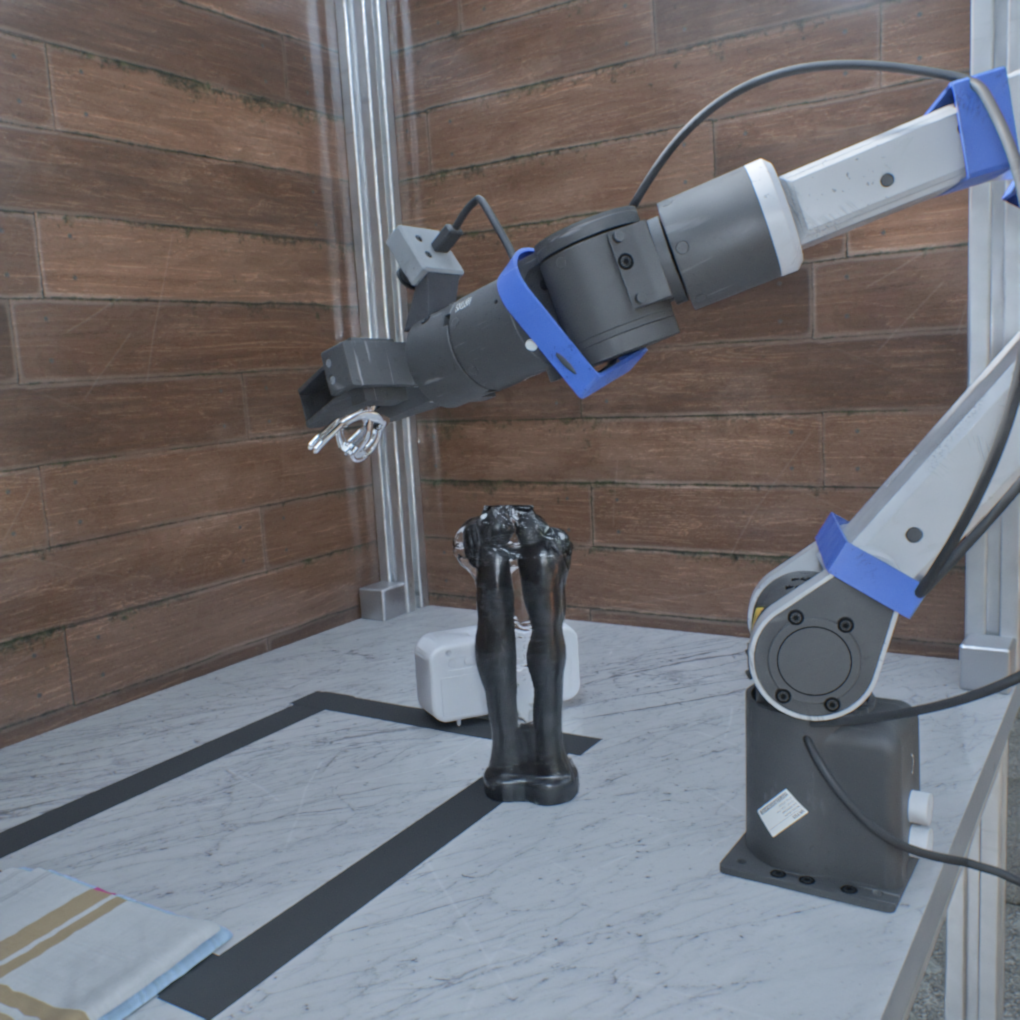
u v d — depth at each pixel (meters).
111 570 0.862
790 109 0.869
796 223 0.484
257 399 0.996
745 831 0.577
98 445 0.848
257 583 1.004
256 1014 0.437
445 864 0.559
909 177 0.466
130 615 0.880
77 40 0.820
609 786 0.649
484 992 0.443
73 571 0.832
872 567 0.472
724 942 0.470
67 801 0.676
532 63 0.997
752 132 0.890
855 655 0.482
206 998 0.450
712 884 0.522
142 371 0.882
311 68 1.044
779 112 0.874
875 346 0.861
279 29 1.005
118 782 0.703
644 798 0.628
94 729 0.817
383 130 1.090
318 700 0.855
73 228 0.822
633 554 1.021
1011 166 0.391
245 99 0.971
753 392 0.926
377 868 0.559
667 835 0.578
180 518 0.922
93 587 0.848
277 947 0.487
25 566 0.796
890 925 0.476
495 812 0.621
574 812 0.615
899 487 0.492
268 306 1.004
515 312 0.530
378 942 0.487
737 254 0.485
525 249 0.550
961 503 0.479
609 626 1.039
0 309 0.773
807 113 0.862
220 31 0.942
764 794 0.526
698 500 0.972
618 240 0.490
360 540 1.132
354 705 0.837
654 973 0.449
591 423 1.023
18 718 0.796
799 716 0.494
